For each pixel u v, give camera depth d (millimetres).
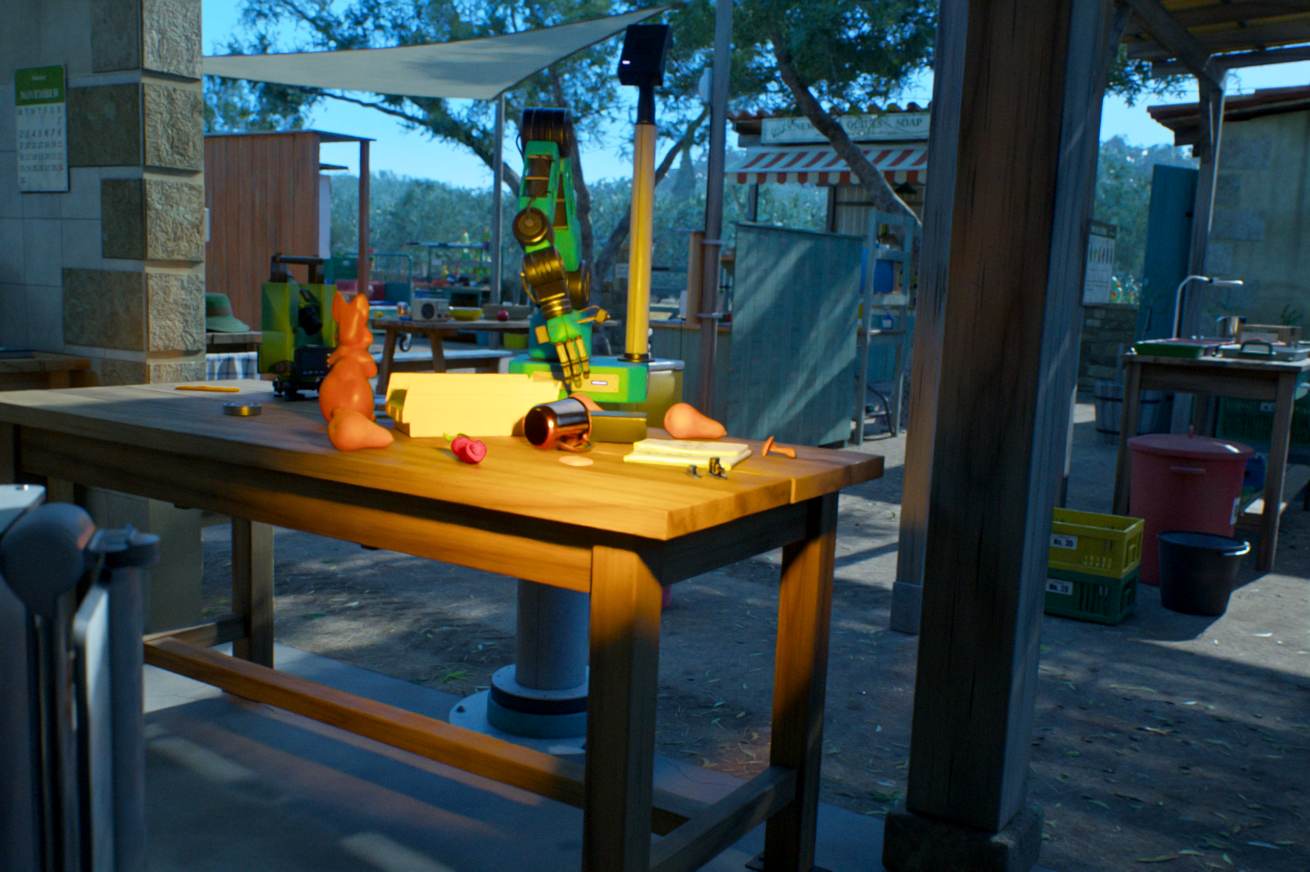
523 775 2233
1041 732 3124
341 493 2012
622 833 1741
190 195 3531
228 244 6462
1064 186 2104
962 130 2143
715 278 6742
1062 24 2034
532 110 2474
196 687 3187
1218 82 7263
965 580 2221
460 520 1872
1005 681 2198
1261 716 3299
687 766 2804
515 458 1997
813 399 7941
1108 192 36841
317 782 2633
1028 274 2105
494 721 2872
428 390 2183
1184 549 4318
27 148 3685
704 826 1997
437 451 2035
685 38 10675
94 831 884
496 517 1831
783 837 2284
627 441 2212
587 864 1781
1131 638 4014
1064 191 2107
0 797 1051
